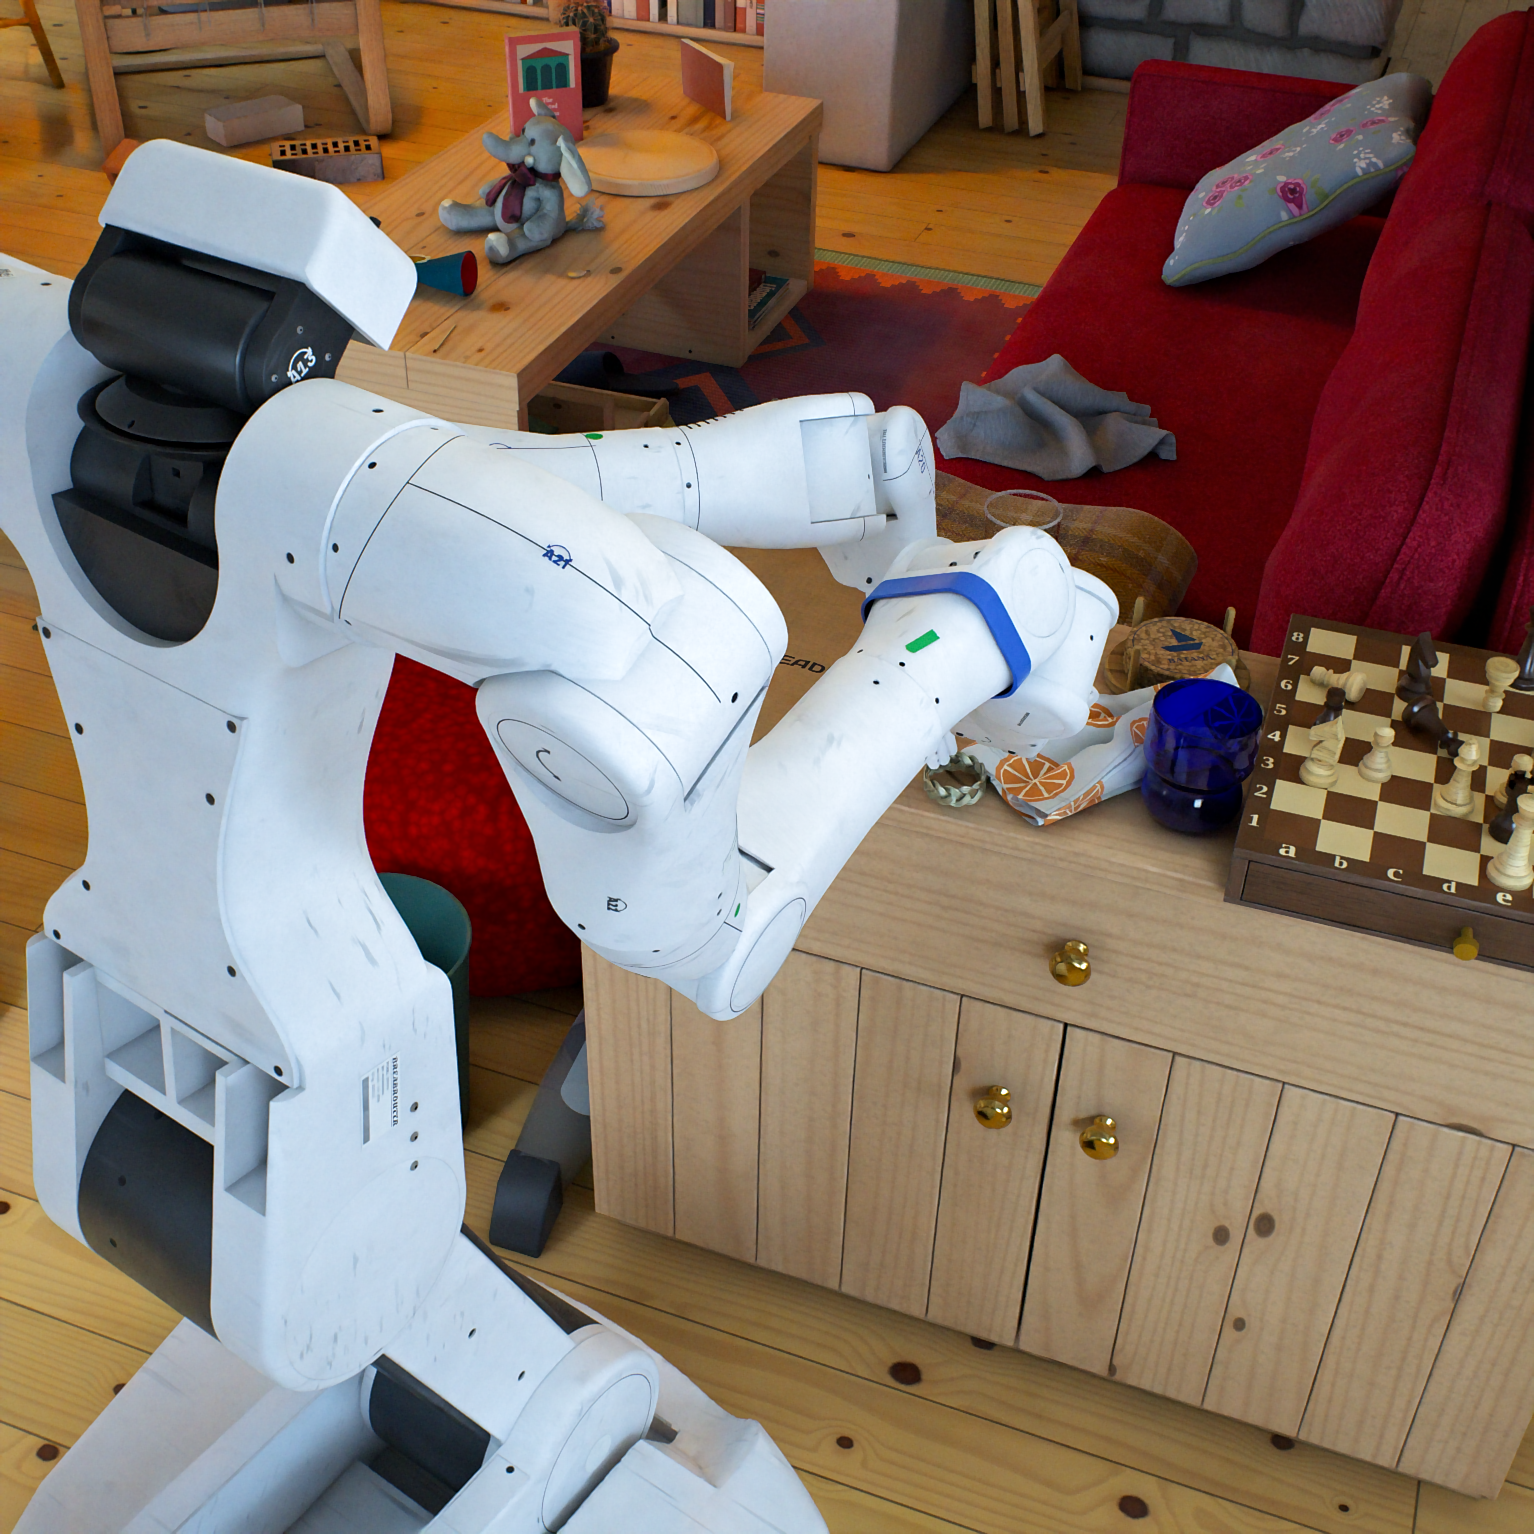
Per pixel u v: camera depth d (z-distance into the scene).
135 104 4.911
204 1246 1.017
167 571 0.857
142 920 0.967
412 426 0.797
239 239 0.819
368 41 4.554
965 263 4.175
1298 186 2.908
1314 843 1.405
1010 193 4.515
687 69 3.765
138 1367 1.907
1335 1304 1.666
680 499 1.226
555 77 3.509
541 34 3.455
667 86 3.855
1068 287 3.030
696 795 0.804
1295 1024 1.507
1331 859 1.391
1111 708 1.585
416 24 5.501
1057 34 4.895
